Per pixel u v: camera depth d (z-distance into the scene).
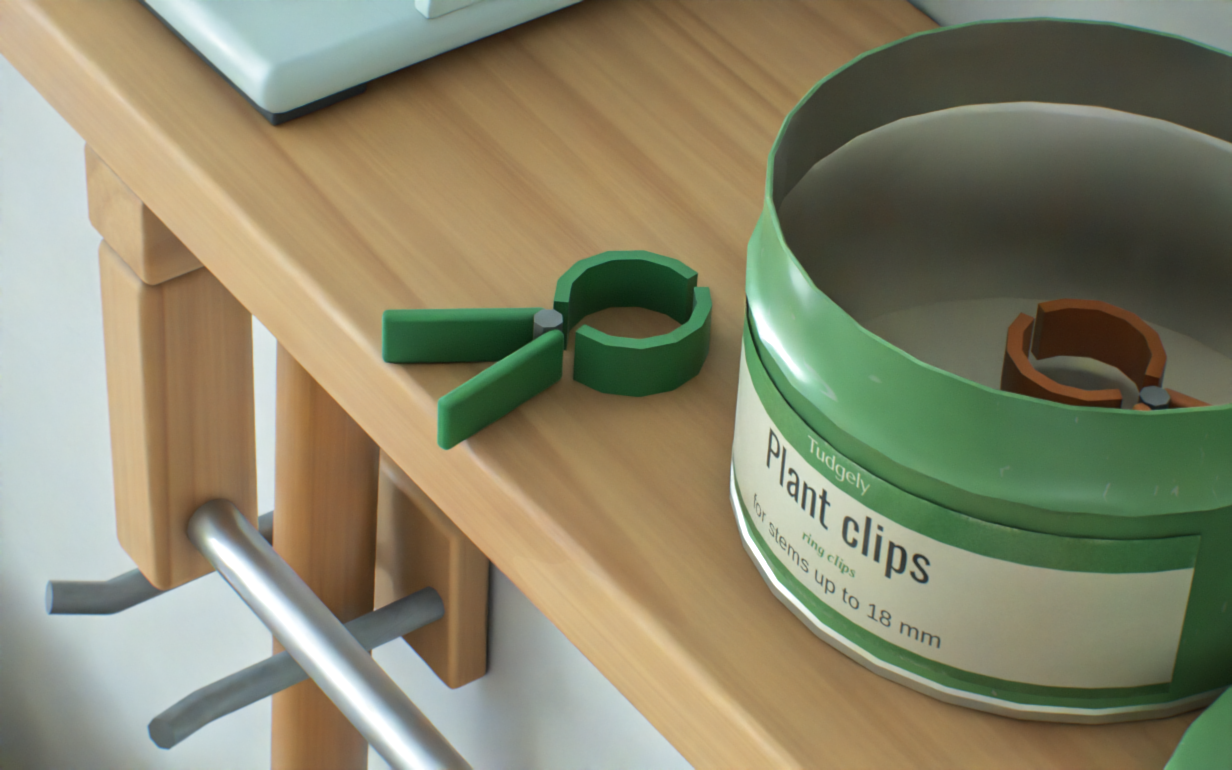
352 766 0.833
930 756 0.447
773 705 0.452
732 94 0.559
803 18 0.577
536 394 0.497
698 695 0.457
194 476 0.604
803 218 0.486
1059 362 0.507
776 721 0.450
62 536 1.041
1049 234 0.511
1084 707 0.451
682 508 0.481
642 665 0.467
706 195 0.537
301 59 0.541
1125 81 0.491
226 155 0.539
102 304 0.589
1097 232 0.509
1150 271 0.511
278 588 0.594
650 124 0.551
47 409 1.012
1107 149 0.500
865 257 0.503
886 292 0.511
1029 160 0.502
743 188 0.539
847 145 0.487
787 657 0.459
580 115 0.552
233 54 0.544
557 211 0.532
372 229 0.526
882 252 0.505
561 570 0.477
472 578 0.794
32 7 0.568
